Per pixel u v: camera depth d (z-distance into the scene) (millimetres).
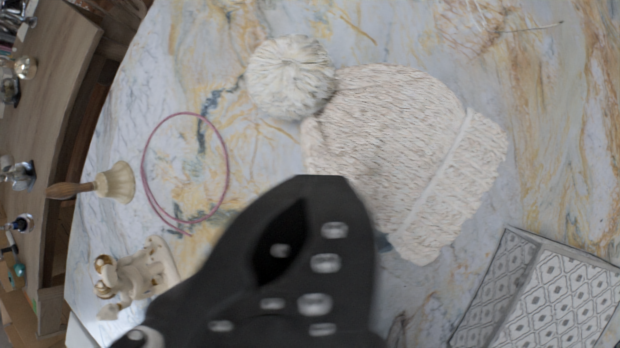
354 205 109
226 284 79
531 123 260
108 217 439
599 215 235
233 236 98
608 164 228
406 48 294
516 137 267
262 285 102
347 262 82
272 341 62
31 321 746
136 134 404
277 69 238
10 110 668
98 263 264
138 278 322
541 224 262
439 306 302
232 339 63
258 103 272
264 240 103
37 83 584
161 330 65
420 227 270
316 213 106
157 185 396
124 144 414
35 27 600
